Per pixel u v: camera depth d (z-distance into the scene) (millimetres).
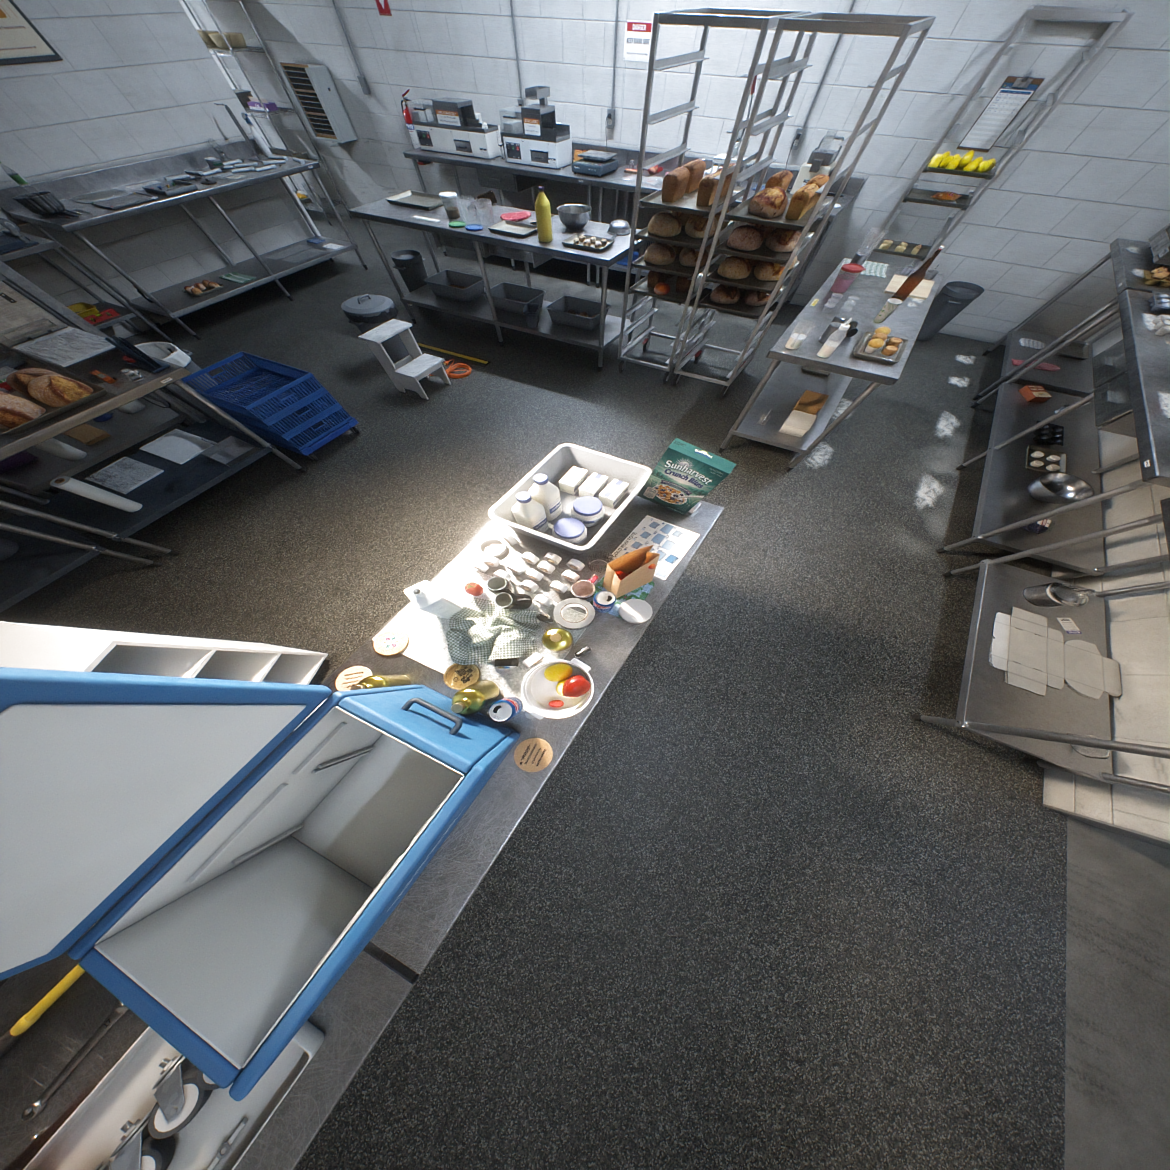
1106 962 1239
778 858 1374
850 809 1457
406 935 651
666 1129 1052
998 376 3022
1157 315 1840
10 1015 597
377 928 556
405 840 698
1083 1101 1086
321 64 3384
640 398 2821
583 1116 1062
